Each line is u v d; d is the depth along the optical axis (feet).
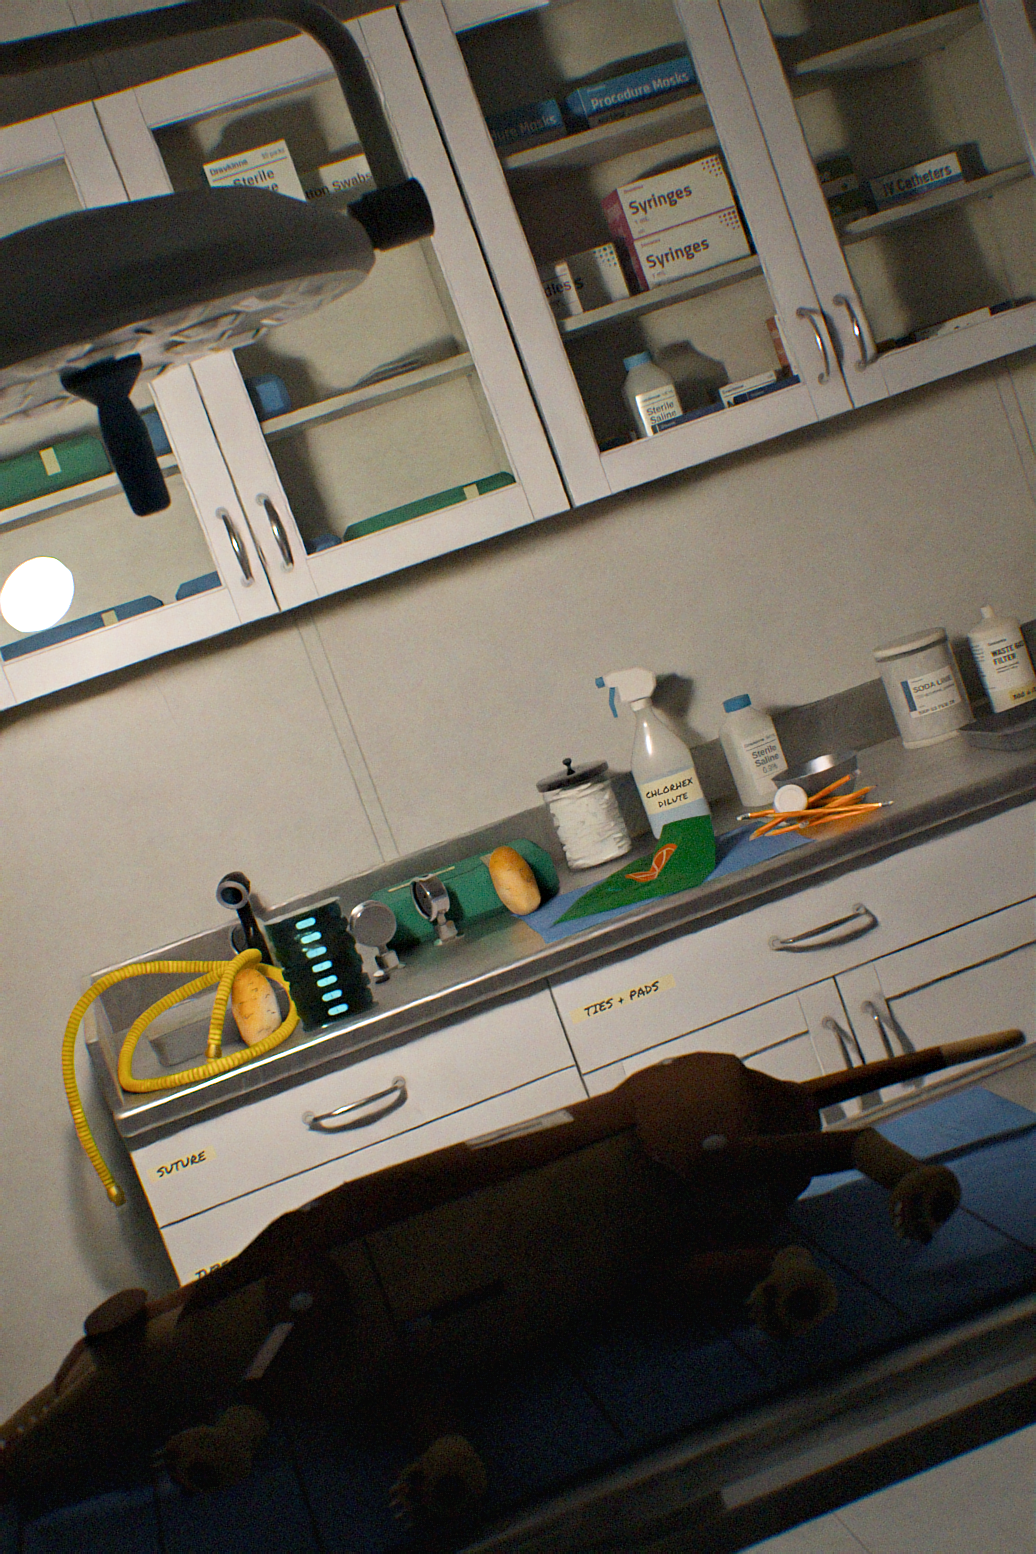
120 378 6.508
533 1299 5.933
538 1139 6.156
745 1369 5.576
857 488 12.753
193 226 5.941
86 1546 5.897
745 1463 5.229
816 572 12.740
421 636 12.350
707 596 12.632
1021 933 10.996
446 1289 5.849
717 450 11.495
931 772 11.411
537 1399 5.831
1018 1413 5.219
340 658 12.276
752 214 11.452
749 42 11.394
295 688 12.241
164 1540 5.764
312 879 12.322
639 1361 5.846
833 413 11.594
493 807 12.482
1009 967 11.023
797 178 11.483
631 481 11.423
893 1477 5.171
